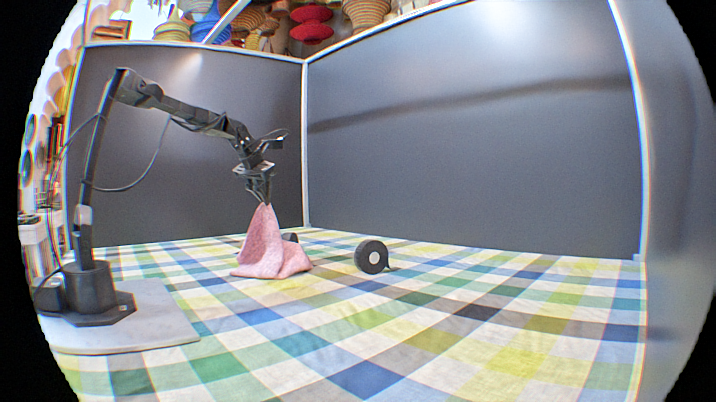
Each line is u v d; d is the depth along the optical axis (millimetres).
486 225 1038
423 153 1200
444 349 406
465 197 1089
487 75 993
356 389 321
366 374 353
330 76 1552
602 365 282
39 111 1710
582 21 726
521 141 934
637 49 411
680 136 174
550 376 296
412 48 1198
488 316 503
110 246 1022
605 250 754
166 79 1176
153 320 426
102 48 903
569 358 323
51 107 2091
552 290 583
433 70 1141
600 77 724
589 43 727
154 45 1104
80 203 401
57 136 3166
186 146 1277
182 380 295
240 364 359
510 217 976
